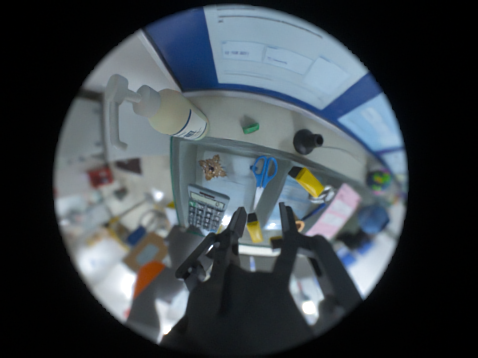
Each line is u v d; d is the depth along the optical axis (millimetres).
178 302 2529
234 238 81
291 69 58
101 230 1920
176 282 243
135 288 126
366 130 66
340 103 65
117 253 1670
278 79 80
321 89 64
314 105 96
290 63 51
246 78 92
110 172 1441
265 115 143
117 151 232
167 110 67
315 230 232
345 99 54
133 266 501
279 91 100
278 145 161
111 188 1702
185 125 97
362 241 170
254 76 85
